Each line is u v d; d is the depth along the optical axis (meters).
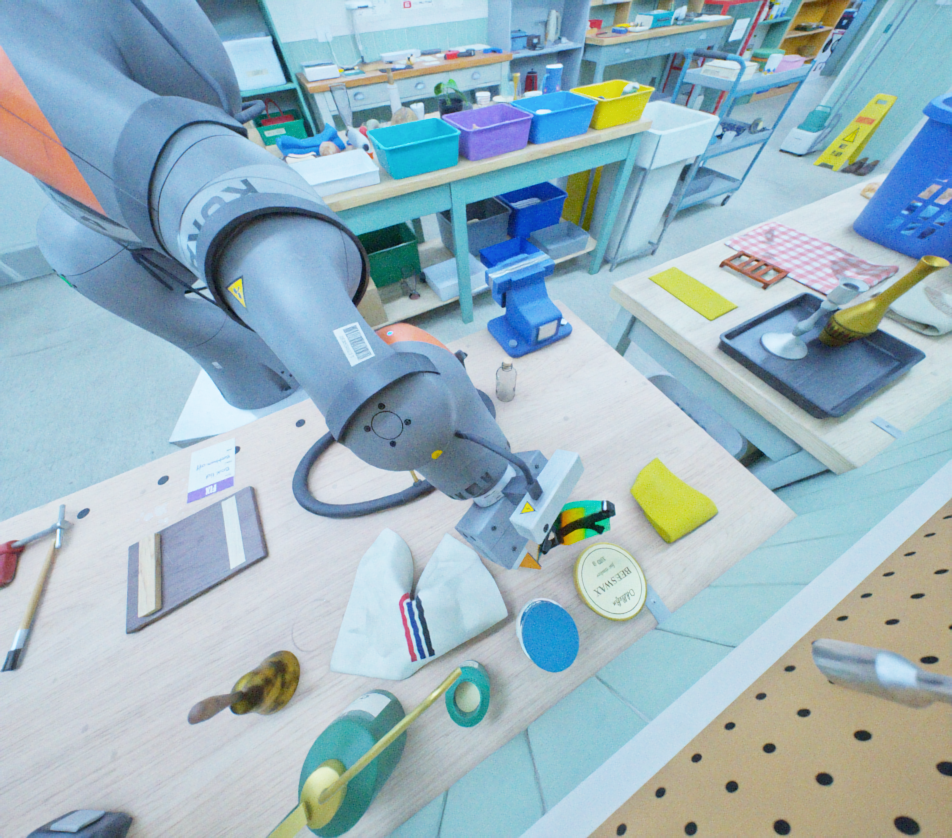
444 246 2.193
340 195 1.185
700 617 0.325
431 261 2.092
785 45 4.246
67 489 1.473
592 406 0.551
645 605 0.382
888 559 0.198
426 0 2.420
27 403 1.784
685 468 0.479
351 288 0.266
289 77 2.267
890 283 0.682
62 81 0.182
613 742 0.225
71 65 0.184
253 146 0.230
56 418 1.715
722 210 2.729
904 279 0.494
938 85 2.655
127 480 0.505
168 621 0.392
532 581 0.402
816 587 0.249
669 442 0.505
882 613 0.161
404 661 0.340
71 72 0.183
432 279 1.805
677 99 3.939
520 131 1.320
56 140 0.191
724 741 0.146
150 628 0.389
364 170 1.307
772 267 0.733
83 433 1.651
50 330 2.151
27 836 0.273
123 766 0.322
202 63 0.254
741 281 0.733
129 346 2.026
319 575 0.415
